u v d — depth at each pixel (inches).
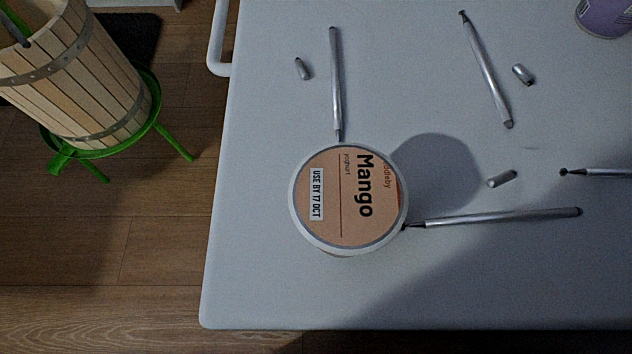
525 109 12.12
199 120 51.30
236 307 9.58
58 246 43.77
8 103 52.53
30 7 31.96
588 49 13.20
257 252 10.20
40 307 40.77
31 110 30.50
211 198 46.12
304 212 7.72
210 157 48.69
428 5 14.33
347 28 13.87
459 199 10.78
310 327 9.48
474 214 10.57
